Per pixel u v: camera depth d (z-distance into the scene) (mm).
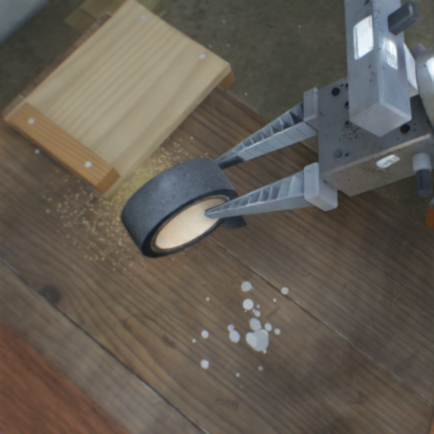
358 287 830
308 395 782
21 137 924
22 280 845
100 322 821
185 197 452
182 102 918
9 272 849
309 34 2066
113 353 807
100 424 772
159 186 455
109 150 892
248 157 502
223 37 2070
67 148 861
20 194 890
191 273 842
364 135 412
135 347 808
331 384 786
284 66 2024
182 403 782
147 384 797
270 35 2068
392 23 363
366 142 408
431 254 844
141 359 803
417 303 820
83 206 881
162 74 936
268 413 775
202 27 2087
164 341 810
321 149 429
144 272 844
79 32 2088
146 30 966
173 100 920
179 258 850
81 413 778
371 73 348
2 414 779
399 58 363
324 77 2005
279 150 906
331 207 442
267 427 769
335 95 439
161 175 457
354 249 849
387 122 352
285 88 1994
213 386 788
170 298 831
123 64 944
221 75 941
